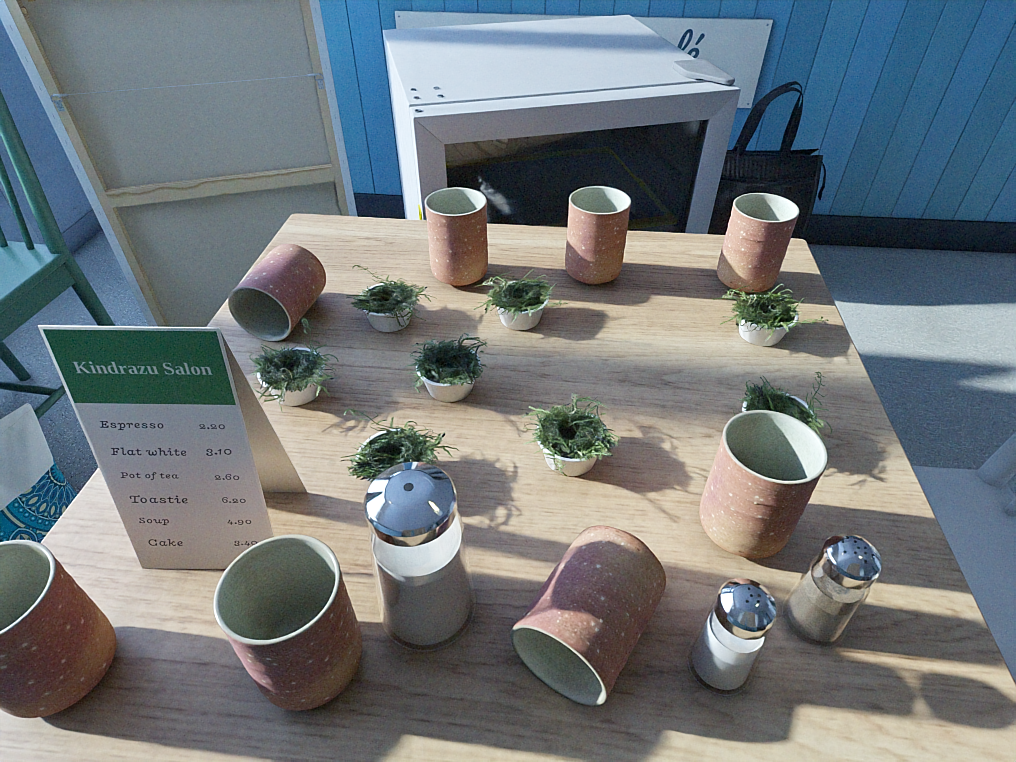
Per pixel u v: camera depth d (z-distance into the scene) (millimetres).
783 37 1876
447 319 715
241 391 423
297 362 613
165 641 441
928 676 423
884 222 2208
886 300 2031
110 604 461
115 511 522
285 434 585
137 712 407
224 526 458
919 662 430
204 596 466
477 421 597
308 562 403
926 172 2089
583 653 367
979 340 1879
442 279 750
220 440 418
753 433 480
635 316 719
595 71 1000
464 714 405
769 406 568
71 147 1453
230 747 392
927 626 449
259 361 610
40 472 1035
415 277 779
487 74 990
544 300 688
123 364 389
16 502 1010
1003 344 1865
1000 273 2143
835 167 2107
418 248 829
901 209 2178
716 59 1921
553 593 398
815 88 1957
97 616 410
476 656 432
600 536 425
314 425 593
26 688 372
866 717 404
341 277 779
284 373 594
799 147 2077
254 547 381
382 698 412
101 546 497
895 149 2051
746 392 626
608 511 520
